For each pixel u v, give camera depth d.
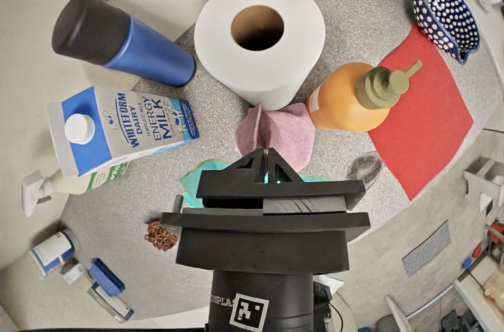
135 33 0.161
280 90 0.134
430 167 0.311
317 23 0.106
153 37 0.194
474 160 0.992
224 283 0.075
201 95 0.352
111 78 0.291
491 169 0.824
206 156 0.381
